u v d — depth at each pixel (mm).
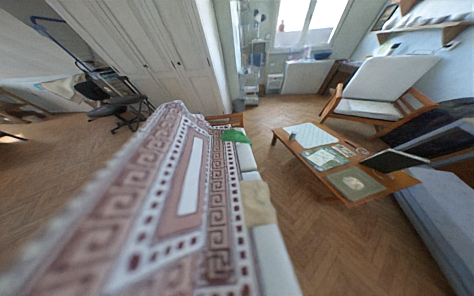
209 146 832
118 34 991
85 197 251
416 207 673
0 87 2075
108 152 1464
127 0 819
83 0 836
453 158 765
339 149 871
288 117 1829
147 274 257
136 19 900
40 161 1421
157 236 306
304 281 572
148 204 319
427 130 944
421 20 1152
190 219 409
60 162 1381
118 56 1147
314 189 920
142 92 1509
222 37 1306
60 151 1552
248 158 738
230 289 338
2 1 880
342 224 735
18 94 2370
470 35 965
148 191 332
